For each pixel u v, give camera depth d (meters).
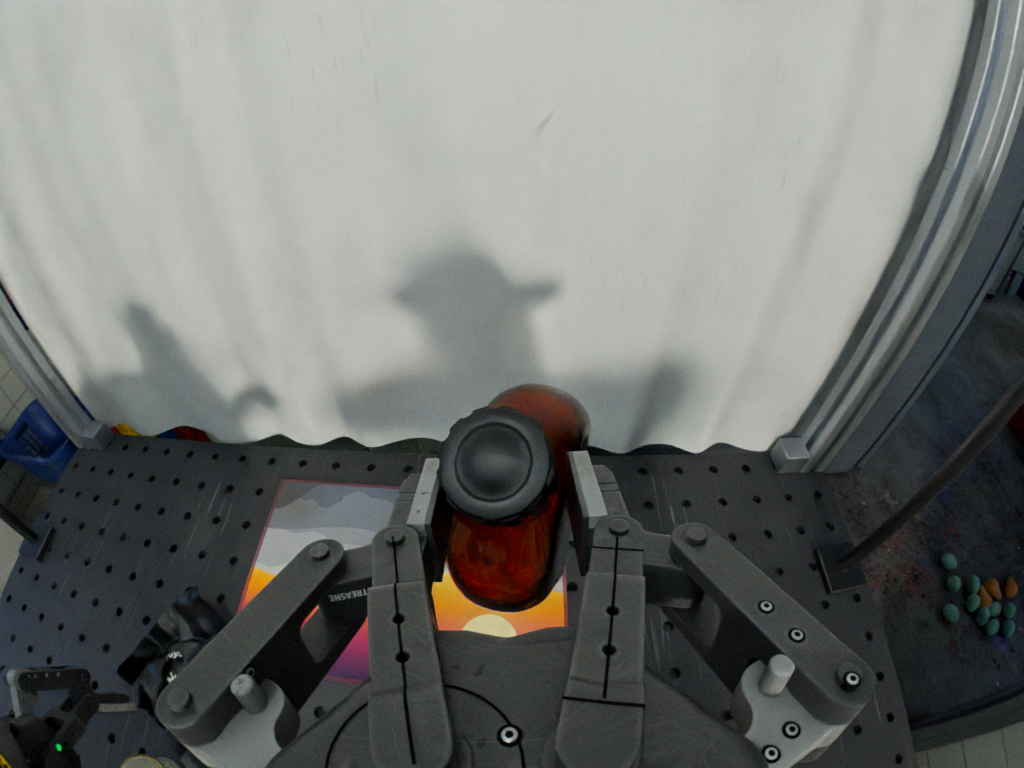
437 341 0.460
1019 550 1.184
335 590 0.096
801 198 0.326
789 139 0.300
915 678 0.952
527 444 0.116
